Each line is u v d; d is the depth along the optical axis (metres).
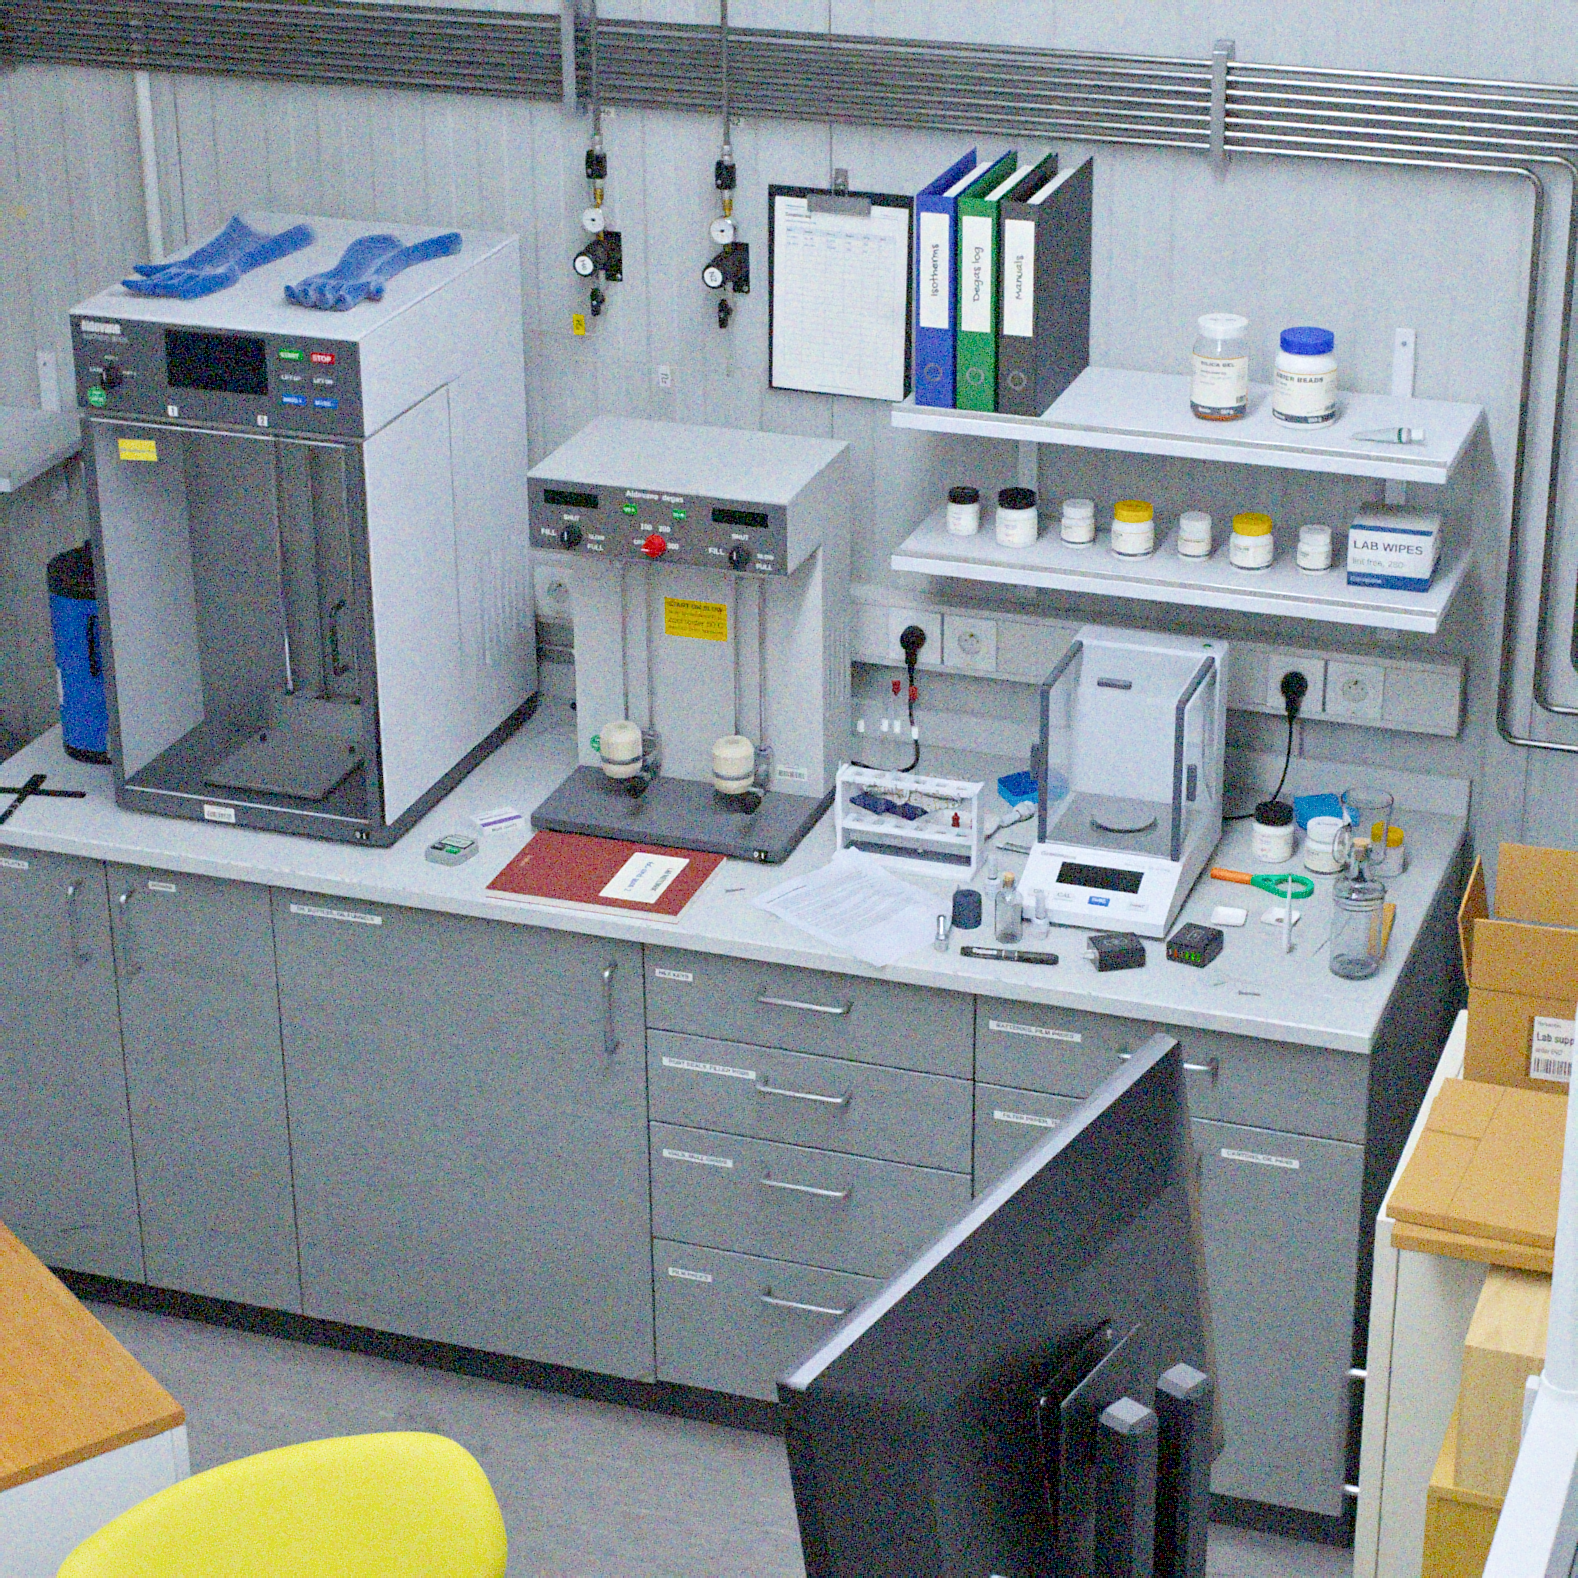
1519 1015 4.412
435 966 5.311
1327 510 5.322
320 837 5.400
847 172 5.367
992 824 5.404
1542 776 5.373
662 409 5.631
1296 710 5.382
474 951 5.276
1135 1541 2.497
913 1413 2.364
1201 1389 2.504
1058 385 5.198
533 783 5.572
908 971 5.001
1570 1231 2.618
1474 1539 4.028
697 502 5.130
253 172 5.712
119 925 5.482
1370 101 5.023
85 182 5.824
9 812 5.479
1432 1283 4.229
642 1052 5.245
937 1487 2.386
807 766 5.414
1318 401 5.046
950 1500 2.402
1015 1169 2.546
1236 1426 5.150
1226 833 5.380
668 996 5.191
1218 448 5.010
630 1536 5.299
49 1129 5.693
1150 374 5.307
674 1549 5.269
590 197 5.529
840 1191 5.188
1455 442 5.013
